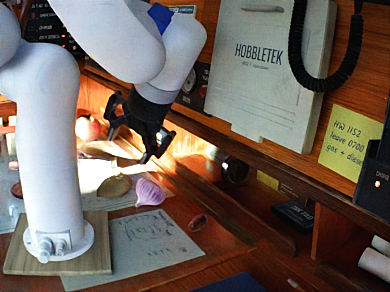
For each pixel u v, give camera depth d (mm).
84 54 1212
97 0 347
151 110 559
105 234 567
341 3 362
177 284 479
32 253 485
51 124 434
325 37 360
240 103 480
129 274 492
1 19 344
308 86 365
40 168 447
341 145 377
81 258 499
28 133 428
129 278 483
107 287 459
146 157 656
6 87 440
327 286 471
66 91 433
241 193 762
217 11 565
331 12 354
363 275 487
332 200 378
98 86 1285
